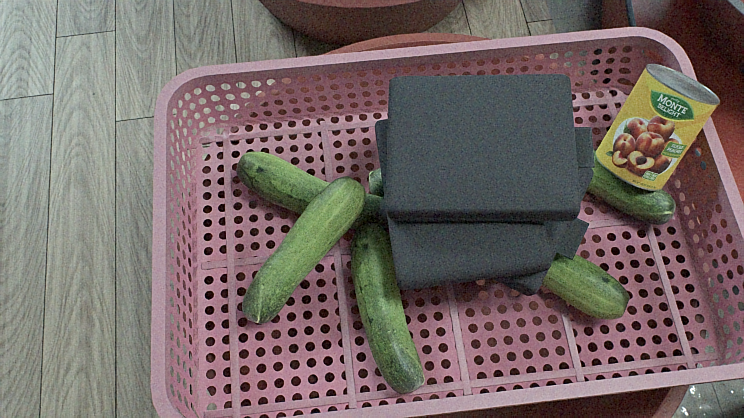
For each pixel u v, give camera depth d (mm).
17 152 1054
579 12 1166
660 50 792
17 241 994
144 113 1083
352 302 744
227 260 762
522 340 930
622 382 628
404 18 1019
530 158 662
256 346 724
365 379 710
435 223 678
